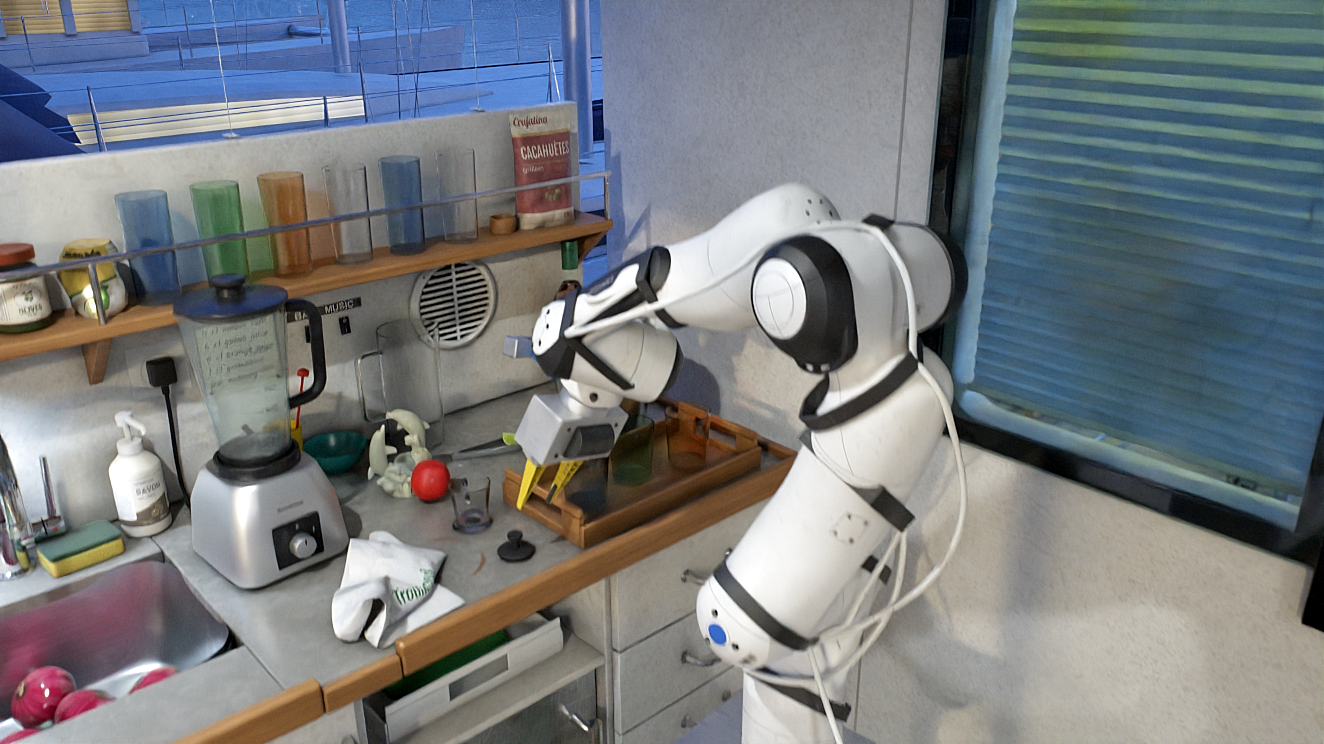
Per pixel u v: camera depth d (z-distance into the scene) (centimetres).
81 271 137.0
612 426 139.9
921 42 153.1
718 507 159.4
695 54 187.9
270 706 114.6
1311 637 133.0
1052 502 156.2
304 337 167.8
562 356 117.5
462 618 130.1
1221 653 142.4
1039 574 161.2
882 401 87.5
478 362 192.8
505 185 186.4
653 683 162.7
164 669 136.3
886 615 102.1
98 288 134.0
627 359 120.3
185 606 144.1
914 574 180.2
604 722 161.1
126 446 146.9
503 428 185.7
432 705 141.6
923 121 156.3
